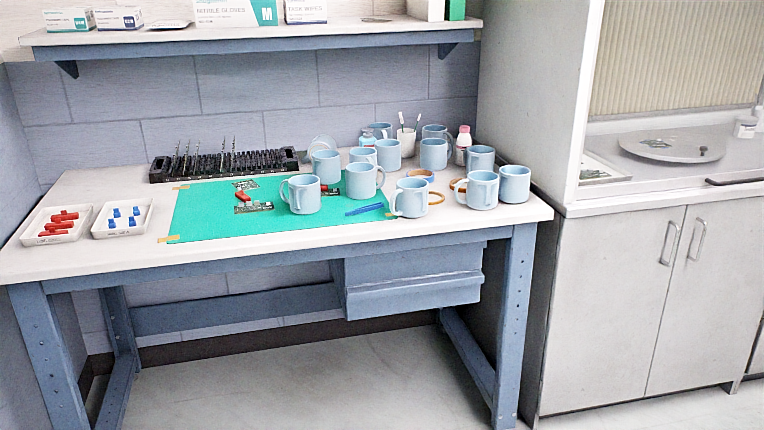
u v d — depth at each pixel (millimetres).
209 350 2351
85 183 1819
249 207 1618
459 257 1687
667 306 1848
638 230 1695
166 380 2248
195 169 1841
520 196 1607
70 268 1338
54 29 1589
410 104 2122
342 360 2339
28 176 1859
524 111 1779
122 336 2203
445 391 2166
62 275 1341
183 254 1387
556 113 1593
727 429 1983
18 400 1624
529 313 1898
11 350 1613
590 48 1436
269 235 1463
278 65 1959
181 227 1509
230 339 2352
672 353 1943
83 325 2186
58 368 1474
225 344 2356
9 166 1728
